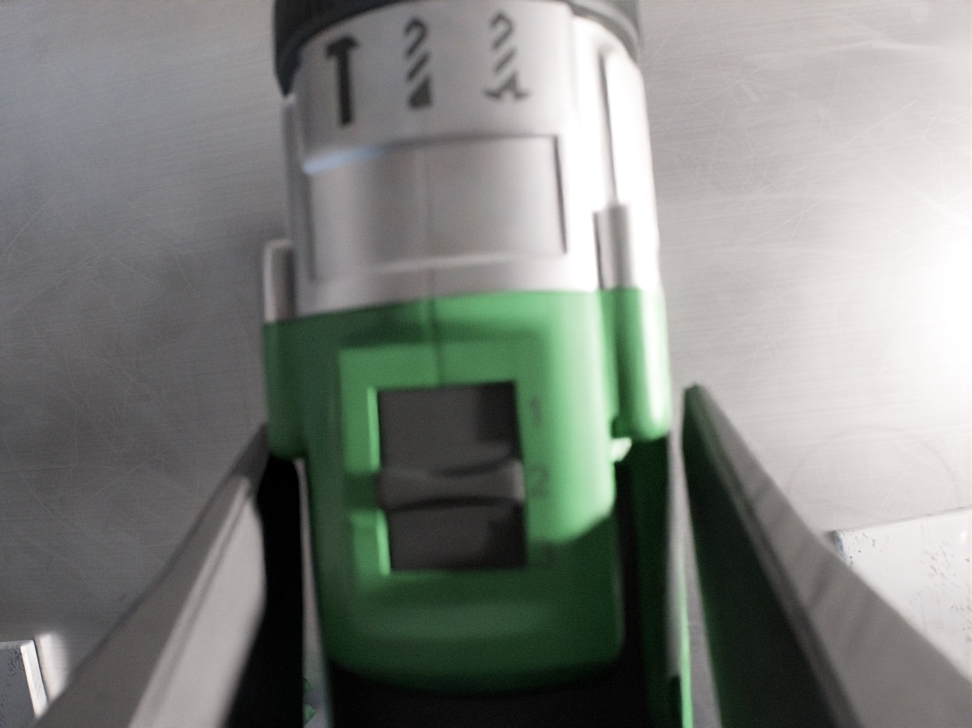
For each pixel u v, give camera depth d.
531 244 0.079
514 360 0.079
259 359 0.325
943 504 0.278
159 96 0.335
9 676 0.338
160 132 0.335
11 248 0.349
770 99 0.289
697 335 0.294
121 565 0.337
